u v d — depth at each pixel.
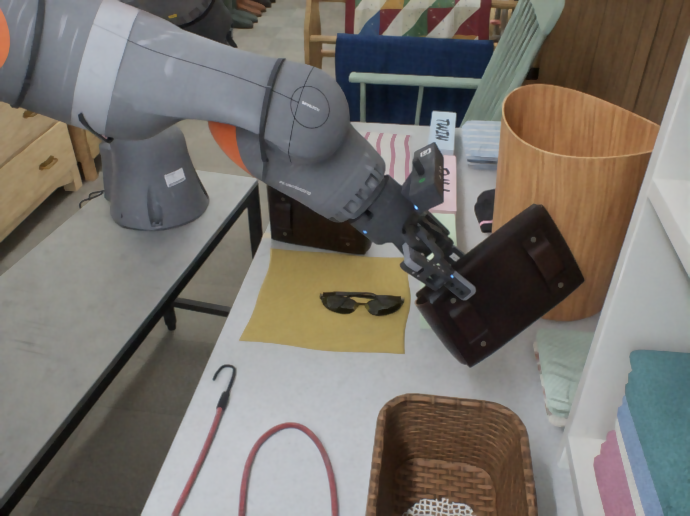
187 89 0.608
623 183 0.869
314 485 0.782
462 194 1.379
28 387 1.081
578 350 0.929
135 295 1.287
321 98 0.637
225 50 0.622
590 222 0.910
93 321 1.221
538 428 0.857
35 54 0.570
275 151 0.643
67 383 1.089
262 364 0.953
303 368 0.946
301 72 0.635
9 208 2.390
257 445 0.822
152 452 1.709
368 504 0.646
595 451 0.749
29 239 2.551
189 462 0.809
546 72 2.519
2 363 1.127
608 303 0.655
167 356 2.009
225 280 2.335
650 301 0.638
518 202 0.953
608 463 0.694
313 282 1.118
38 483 1.629
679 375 0.604
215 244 1.499
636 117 1.007
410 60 2.286
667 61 1.251
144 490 1.613
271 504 0.761
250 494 0.772
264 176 0.669
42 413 1.034
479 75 2.286
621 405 0.689
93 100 0.608
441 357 0.967
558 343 0.942
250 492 0.774
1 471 0.944
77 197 2.829
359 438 0.841
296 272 1.142
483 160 1.464
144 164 1.422
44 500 1.589
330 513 0.751
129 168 1.431
